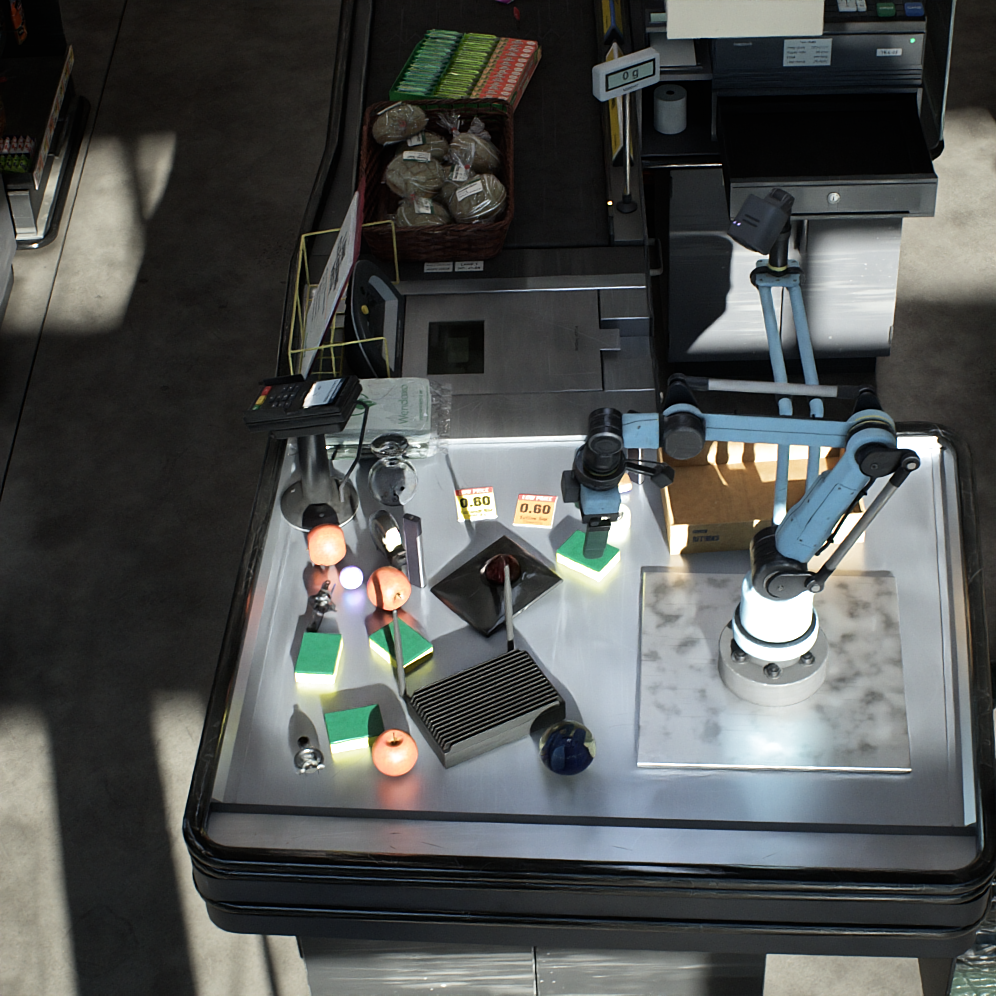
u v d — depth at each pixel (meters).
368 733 3.122
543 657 3.251
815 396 3.112
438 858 2.940
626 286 3.885
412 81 4.331
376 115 4.180
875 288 4.791
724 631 3.200
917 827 2.994
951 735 3.110
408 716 3.175
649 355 3.804
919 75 4.426
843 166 4.420
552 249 3.973
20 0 5.624
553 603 3.332
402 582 3.300
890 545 3.397
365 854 2.950
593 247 3.974
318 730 3.161
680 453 2.898
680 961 3.500
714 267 4.752
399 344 3.783
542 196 4.095
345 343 3.588
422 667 3.244
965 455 3.491
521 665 3.176
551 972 3.518
